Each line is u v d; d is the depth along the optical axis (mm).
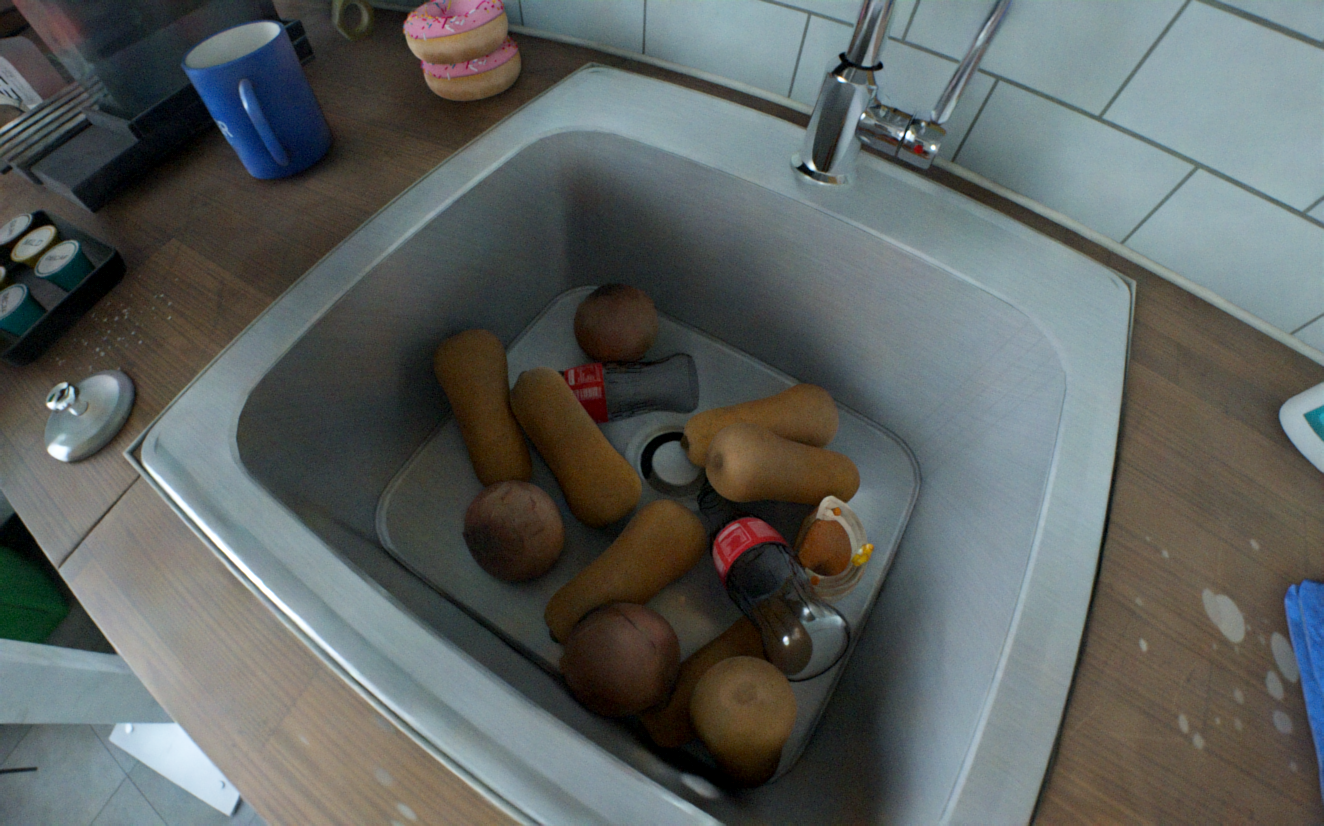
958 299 318
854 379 429
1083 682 203
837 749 301
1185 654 206
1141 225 304
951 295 319
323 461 349
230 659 212
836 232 335
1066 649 206
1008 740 193
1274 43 200
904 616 325
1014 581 229
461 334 374
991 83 297
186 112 371
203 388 270
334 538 264
